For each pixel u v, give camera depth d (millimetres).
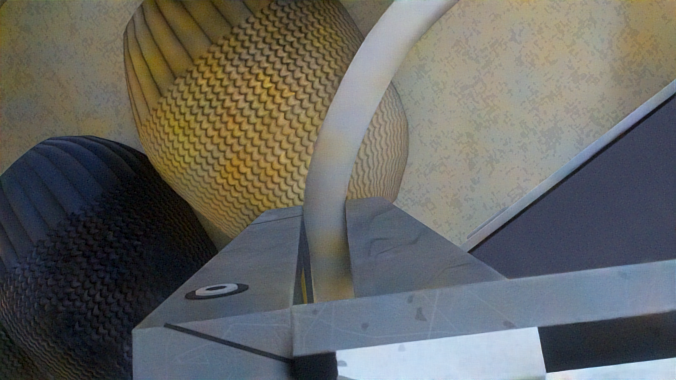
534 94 434
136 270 472
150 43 437
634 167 413
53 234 476
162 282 474
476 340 178
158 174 494
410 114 456
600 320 179
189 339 187
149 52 437
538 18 427
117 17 501
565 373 181
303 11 432
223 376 184
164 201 488
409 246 223
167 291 475
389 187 443
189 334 187
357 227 246
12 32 526
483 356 177
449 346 178
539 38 429
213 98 425
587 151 421
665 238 415
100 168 482
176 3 433
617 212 419
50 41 518
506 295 181
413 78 452
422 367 177
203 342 187
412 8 258
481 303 181
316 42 428
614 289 181
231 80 424
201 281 216
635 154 412
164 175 450
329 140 265
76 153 484
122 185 482
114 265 472
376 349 179
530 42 431
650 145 409
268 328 187
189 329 188
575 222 427
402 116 443
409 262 210
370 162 432
